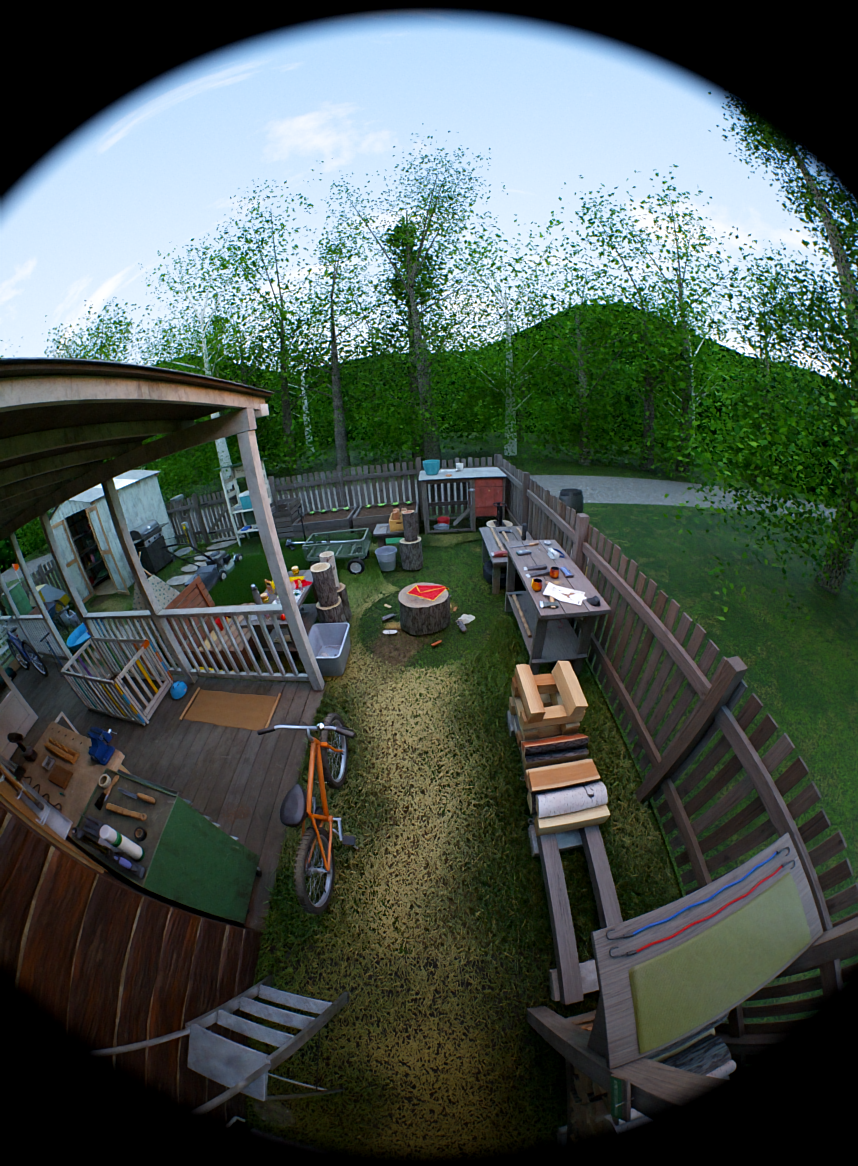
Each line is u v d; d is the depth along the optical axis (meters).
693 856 0.966
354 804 1.819
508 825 1.615
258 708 2.554
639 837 1.373
